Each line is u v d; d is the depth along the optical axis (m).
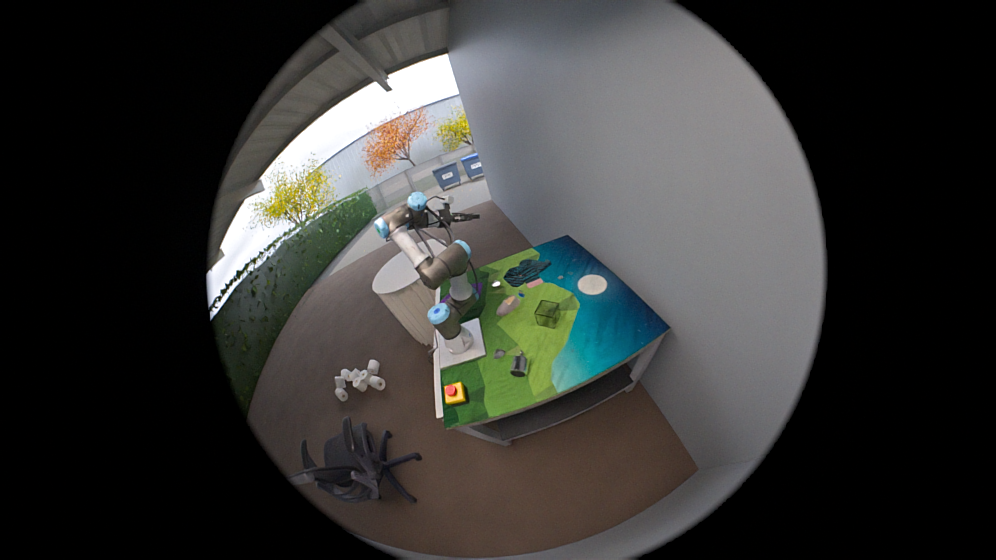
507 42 0.837
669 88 0.302
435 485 0.755
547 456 0.872
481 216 4.390
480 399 0.614
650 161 0.534
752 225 0.261
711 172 0.333
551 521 0.507
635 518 0.358
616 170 0.724
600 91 0.549
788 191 0.124
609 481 0.637
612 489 0.588
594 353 0.655
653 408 0.901
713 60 0.123
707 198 0.382
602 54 0.409
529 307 0.918
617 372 0.993
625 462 0.700
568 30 0.427
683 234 0.524
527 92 1.046
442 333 0.716
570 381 0.598
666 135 0.417
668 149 0.438
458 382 0.685
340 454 0.543
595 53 0.430
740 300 0.344
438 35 1.975
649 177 0.573
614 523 0.392
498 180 3.353
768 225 0.211
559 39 0.506
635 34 0.245
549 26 0.478
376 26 0.918
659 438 0.731
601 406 1.043
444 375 0.720
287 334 2.688
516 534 0.455
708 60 0.135
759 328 0.273
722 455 0.309
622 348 0.634
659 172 0.520
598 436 0.892
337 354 1.916
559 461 0.828
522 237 3.088
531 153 1.505
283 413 1.025
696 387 0.565
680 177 0.447
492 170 3.527
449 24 1.579
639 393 1.019
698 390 0.551
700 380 0.541
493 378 0.674
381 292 1.379
